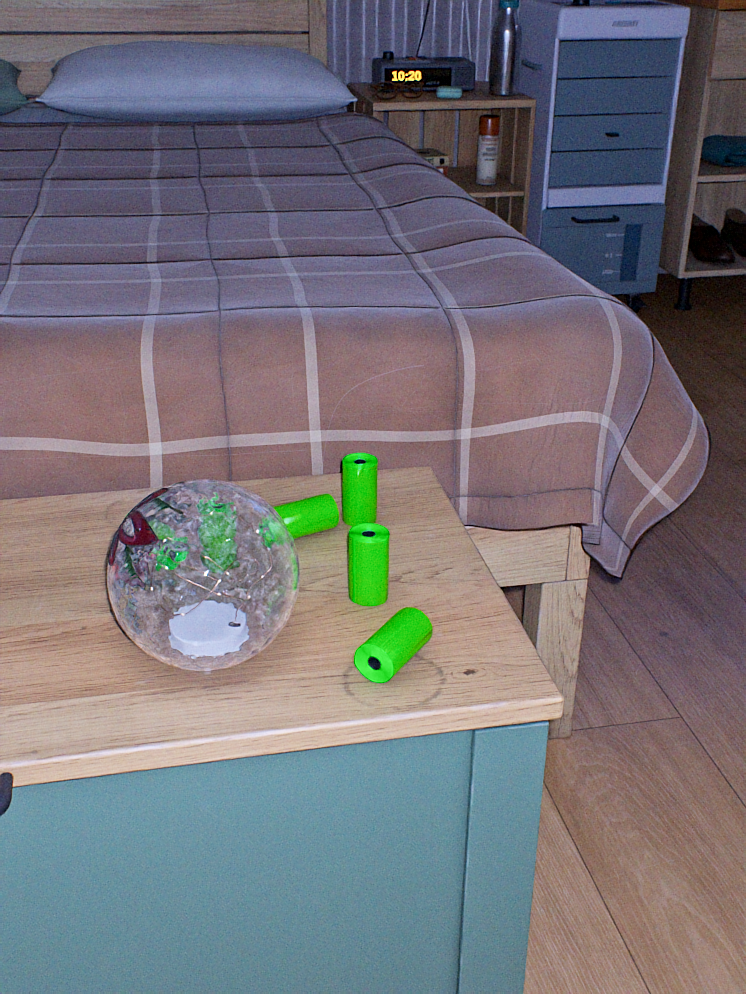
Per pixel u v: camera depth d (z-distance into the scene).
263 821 0.901
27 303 1.333
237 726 0.852
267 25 2.858
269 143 2.209
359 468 1.098
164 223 1.665
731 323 3.099
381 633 0.902
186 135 2.268
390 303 1.327
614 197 2.977
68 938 0.913
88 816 0.864
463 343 1.252
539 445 1.258
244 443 1.214
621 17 2.778
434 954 1.005
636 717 1.601
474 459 1.290
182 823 0.886
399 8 3.033
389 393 1.240
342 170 1.998
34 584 1.024
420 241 1.576
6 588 1.017
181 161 2.049
